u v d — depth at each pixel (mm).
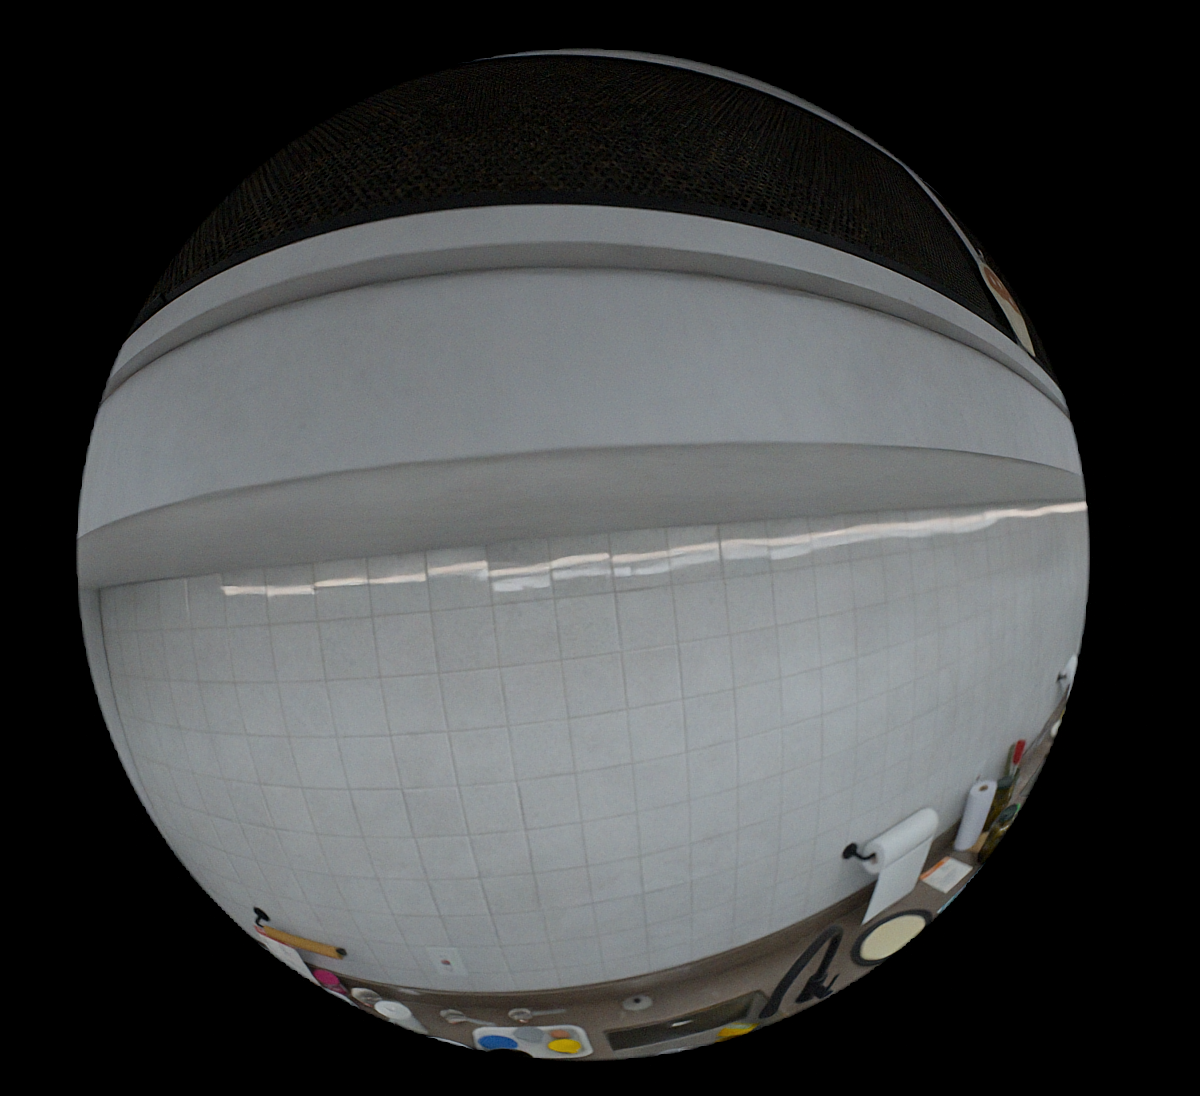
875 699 970
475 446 217
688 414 235
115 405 175
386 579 820
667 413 233
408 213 198
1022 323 298
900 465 458
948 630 1030
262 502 324
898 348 270
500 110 219
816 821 925
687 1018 675
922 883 859
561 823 836
